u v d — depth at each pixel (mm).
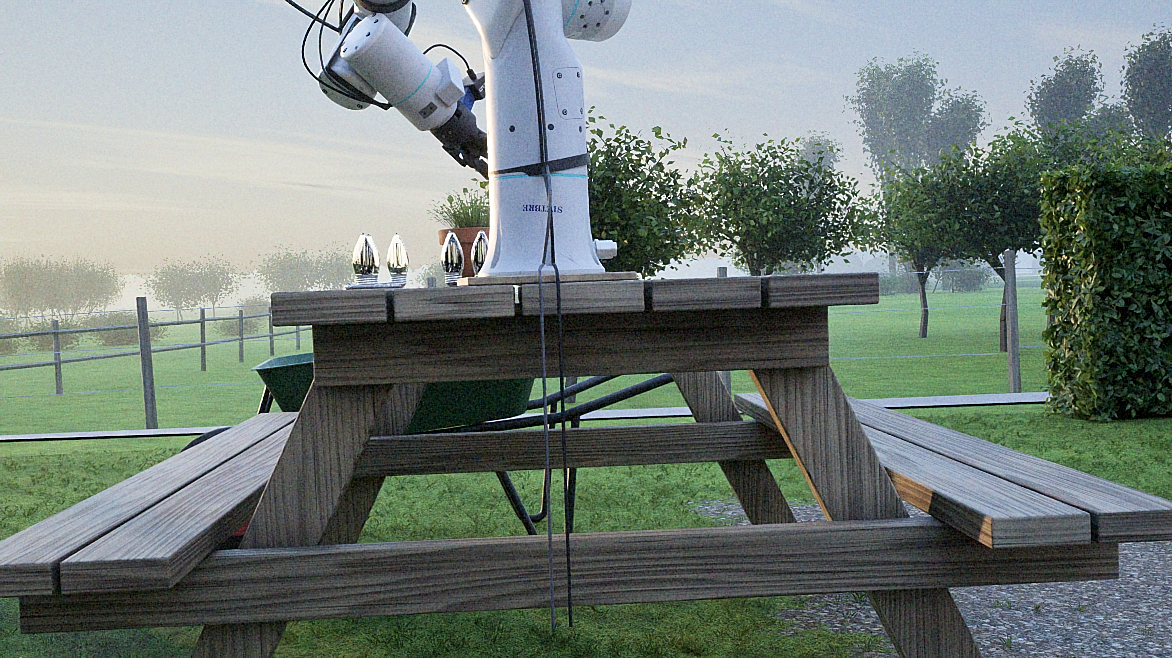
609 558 1591
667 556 1596
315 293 1385
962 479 1711
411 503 4189
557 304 1375
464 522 3857
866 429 2305
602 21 1530
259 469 2066
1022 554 1622
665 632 2563
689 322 1586
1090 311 5750
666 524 3709
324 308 1386
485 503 4186
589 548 1589
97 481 5032
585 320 1578
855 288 1419
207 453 2303
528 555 1585
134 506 1735
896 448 2039
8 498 4671
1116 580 2850
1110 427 5577
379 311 1389
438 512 4048
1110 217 5717
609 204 12850
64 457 5861
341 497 1616
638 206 13030
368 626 2692
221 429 3406
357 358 1564
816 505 3930
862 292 1420
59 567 1404
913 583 1615
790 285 1415
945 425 5868
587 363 1581
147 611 1560
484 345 1572
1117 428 5444
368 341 1564
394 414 2824
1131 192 5750
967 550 1618
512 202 1461
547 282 1419
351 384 1565
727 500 4076
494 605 1585
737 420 2869
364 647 2534
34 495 4721
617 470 4821
